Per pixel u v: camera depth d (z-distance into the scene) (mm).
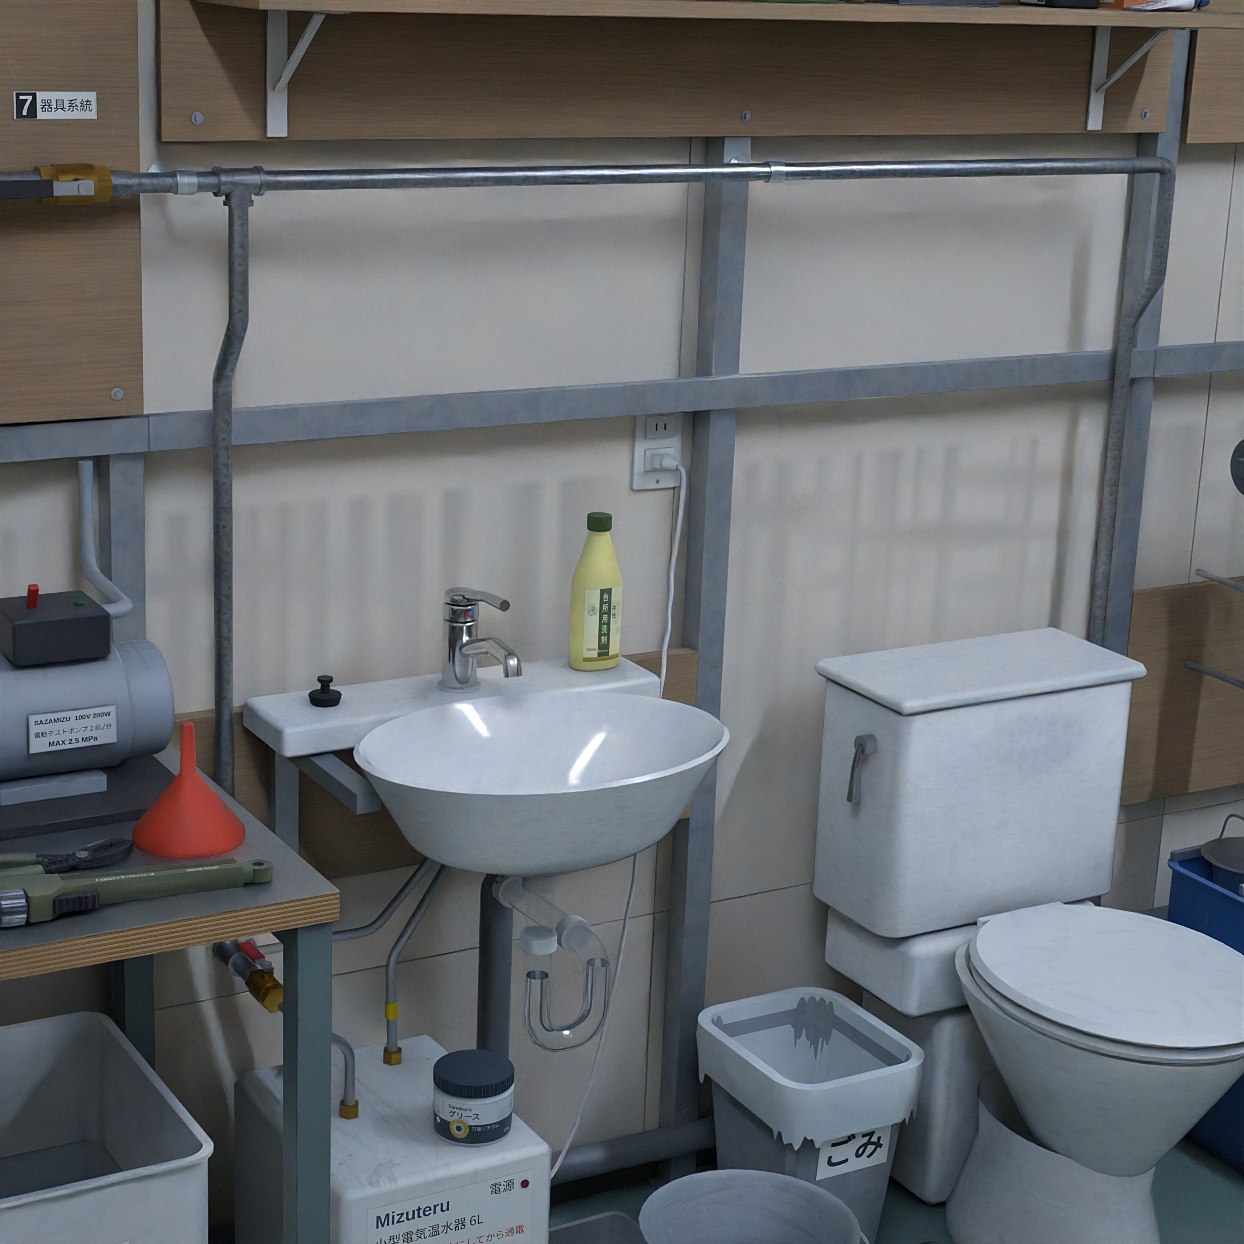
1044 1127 3054
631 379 3010
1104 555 3379
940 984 3176
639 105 2849
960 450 3306
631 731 2835
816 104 2973
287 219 2726
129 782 2475
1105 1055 2886
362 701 2798
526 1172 2667
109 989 2856
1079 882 3285
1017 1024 2961
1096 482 3448
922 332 3220
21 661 2370
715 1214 2937
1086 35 3156
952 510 3327
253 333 2741
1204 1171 3445
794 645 3249
